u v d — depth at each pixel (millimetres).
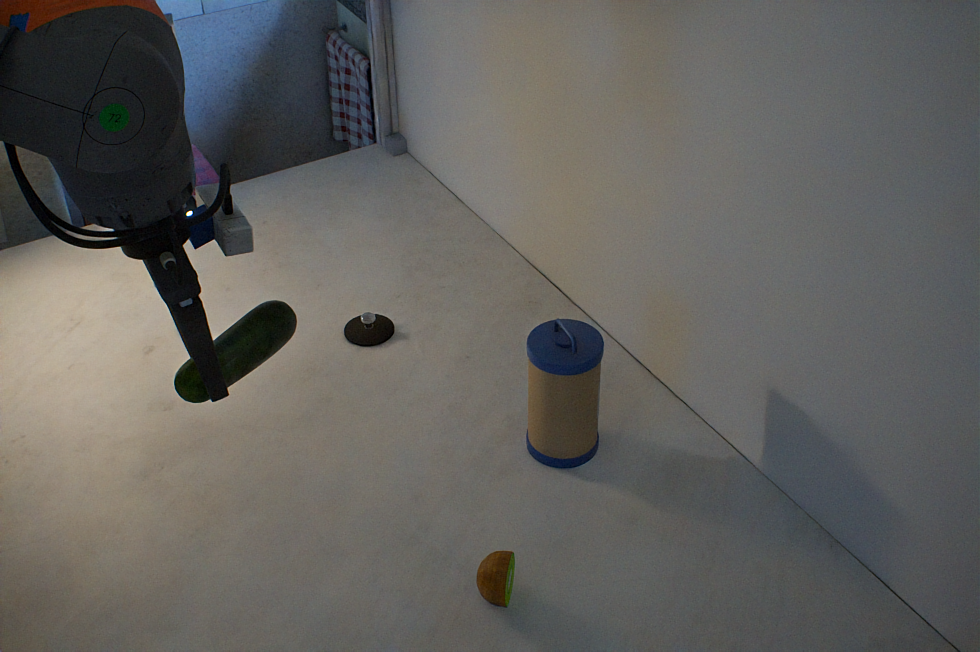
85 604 1219
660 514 1306
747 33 1133
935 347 1049
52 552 1276
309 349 1551
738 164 1210
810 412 1239
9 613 1211
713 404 1398
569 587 1226
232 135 2709
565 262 1608
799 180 1136
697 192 1288
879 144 1029
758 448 1345
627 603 1208
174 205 929
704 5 1175
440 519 1305
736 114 1186
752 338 1286
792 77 1098
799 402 1250
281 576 1244
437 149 1860
